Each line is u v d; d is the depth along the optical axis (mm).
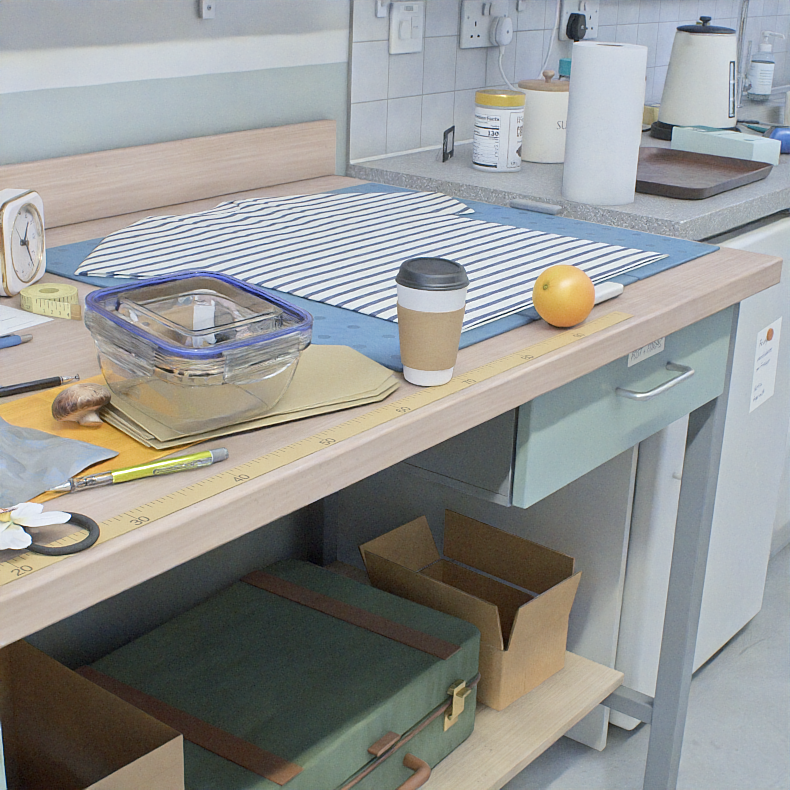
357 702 1625
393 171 2162
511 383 1234
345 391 1147
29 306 1369
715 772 2151
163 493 953
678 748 1980
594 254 1662
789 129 2486
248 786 1458
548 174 2191
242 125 2002
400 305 1172
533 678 1967
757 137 2386
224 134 1958
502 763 1794
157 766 1303
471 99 2456
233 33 1941
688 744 2224
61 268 1522
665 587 2144
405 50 2249
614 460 2038
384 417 1113
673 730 1948
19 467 968
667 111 2602
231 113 1977
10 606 806
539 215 1899
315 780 1518
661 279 1595
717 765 2169
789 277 2270
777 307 2256
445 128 2411
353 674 1686
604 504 2070
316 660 1715
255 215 1800
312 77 2103
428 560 2129
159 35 1829
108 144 1803
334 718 1590
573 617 2163
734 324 1754
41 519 865
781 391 2374
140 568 891
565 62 2373
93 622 1997
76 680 1422
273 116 2052
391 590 1987
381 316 1374
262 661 1707
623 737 2238
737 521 2349
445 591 1892
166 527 904
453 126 2300
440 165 2233
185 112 1902
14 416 1082
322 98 2134
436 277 1147
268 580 1913
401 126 2305
